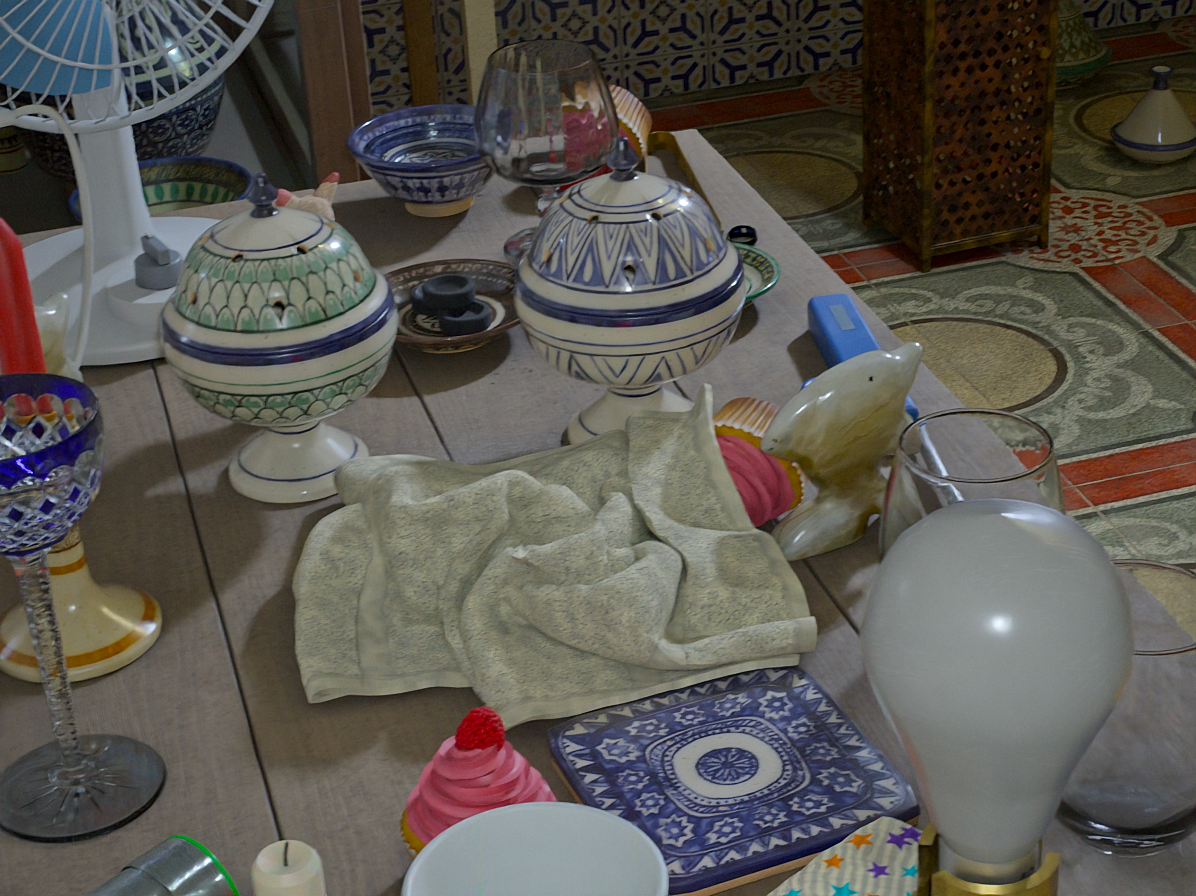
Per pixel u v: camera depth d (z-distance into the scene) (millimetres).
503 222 1561
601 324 1180
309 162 2220
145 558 1186
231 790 1004
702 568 1077
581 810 862
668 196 1198
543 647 1058
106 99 1402
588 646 1052
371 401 1332
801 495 1161
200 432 1309
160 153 2184
